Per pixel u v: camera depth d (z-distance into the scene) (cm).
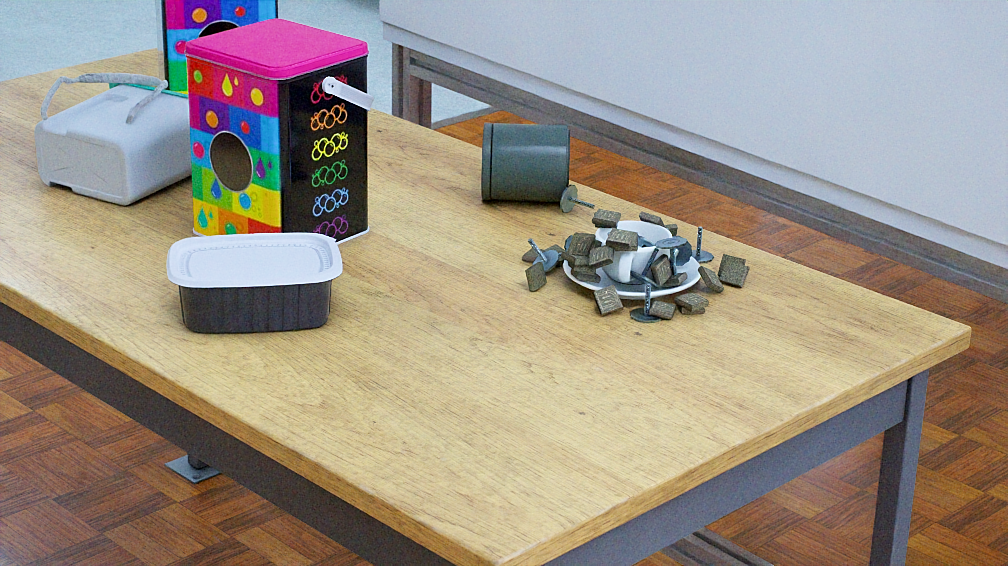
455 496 177.0
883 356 207.3
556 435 188.6
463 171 258.0
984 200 218.2
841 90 230.3
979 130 216.3
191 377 198.4
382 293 219.6
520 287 222.2
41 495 325.9
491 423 190.6
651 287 221.1
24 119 273.5
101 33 585.4
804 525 323.0
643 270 217.9
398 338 208.5
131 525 317.6
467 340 208.4
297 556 309.9
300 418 190.6
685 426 191.0
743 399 196.9
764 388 199.4
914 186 225.4
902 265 430.0
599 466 183.0
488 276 225.0
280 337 208.0
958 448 349.9
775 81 238.1
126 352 203.7
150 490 328.4
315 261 212.0
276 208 224.2
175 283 204.9
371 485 178.5
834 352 207.9
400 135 271.1
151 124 243.8
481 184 243.4
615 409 194.1
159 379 199.8
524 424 190.6
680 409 194.5
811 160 236.7
